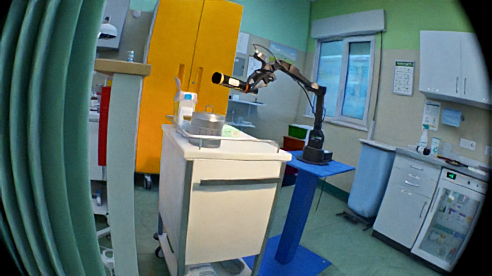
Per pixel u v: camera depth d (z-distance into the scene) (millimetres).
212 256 911
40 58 302
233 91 3307
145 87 2112
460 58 1222
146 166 2256
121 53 2558
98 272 506
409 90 2060
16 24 262
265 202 969
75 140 432
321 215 2290
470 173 981
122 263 620
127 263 628
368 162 2115
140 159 2216
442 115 1665
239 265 1150
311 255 1534
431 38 1503
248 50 3281
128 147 580
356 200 2195
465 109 1390
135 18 2530
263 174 934
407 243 1414
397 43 2174
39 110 375
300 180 1372
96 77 2477
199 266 1025
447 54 1357
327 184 3135
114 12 2145
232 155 857
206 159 818
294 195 1399
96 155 1337
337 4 3045
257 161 909
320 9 3395
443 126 1650
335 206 2555
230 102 3319
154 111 2195
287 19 3460
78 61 402
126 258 624
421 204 1387
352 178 2751
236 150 895
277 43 3449
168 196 1044
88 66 406
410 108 2054
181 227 823
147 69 556
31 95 294
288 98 3736
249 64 3295
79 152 437
